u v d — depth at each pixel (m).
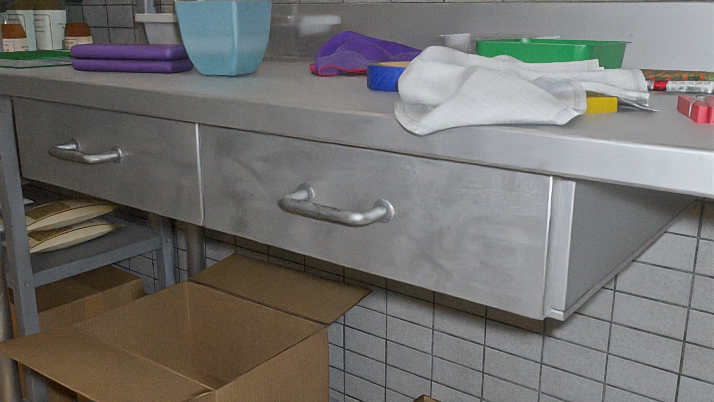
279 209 0.682
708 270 0.919
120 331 1.270
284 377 1.106
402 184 0.585
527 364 1.118
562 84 0.558
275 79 0.821
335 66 0.855
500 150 0.494
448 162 0.553
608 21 0.901
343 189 0.626
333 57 0.881
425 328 1.230
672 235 0.938
